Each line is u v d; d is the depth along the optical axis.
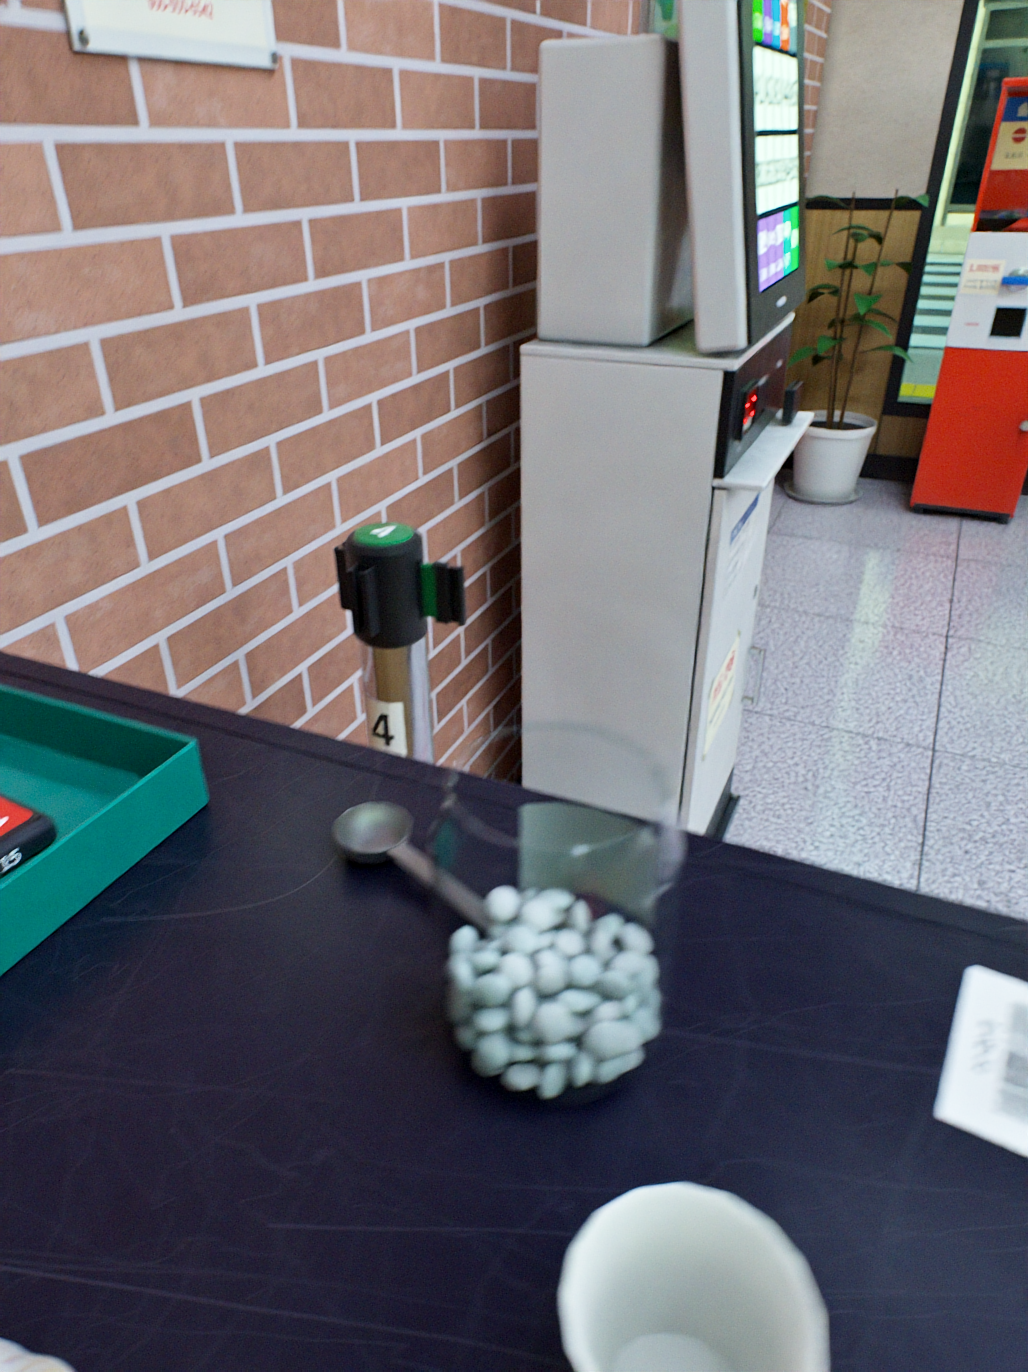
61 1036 0.370
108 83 0.716
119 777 0.513
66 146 0.695
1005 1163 0.321
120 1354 0.274
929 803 1.956
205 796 0.493
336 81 0.953
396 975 0.394
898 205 3.341
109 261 0.747
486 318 1.352
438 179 1.162
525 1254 0.296
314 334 1.000
